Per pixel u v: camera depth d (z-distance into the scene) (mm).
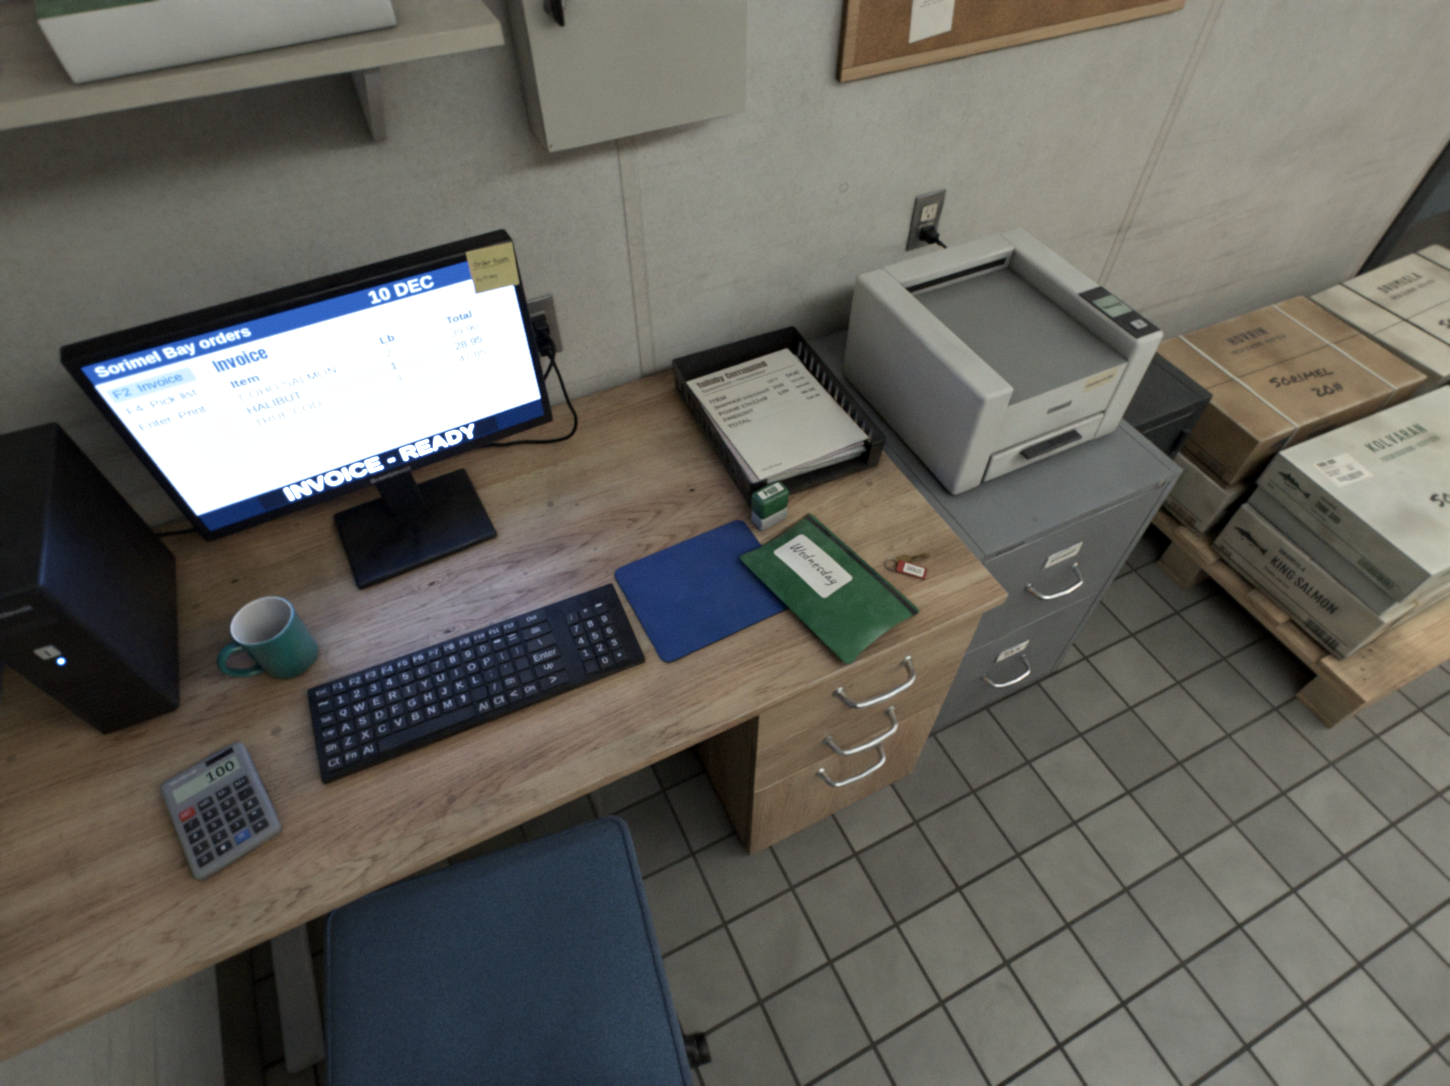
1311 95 1859
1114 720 1898
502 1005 1121
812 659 1146
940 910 1632
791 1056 1473
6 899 940
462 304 1052
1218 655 2011
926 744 1858
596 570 1244
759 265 1485
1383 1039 1496
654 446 1416
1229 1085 1449
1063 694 1941
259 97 966
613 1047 1083
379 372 1060
